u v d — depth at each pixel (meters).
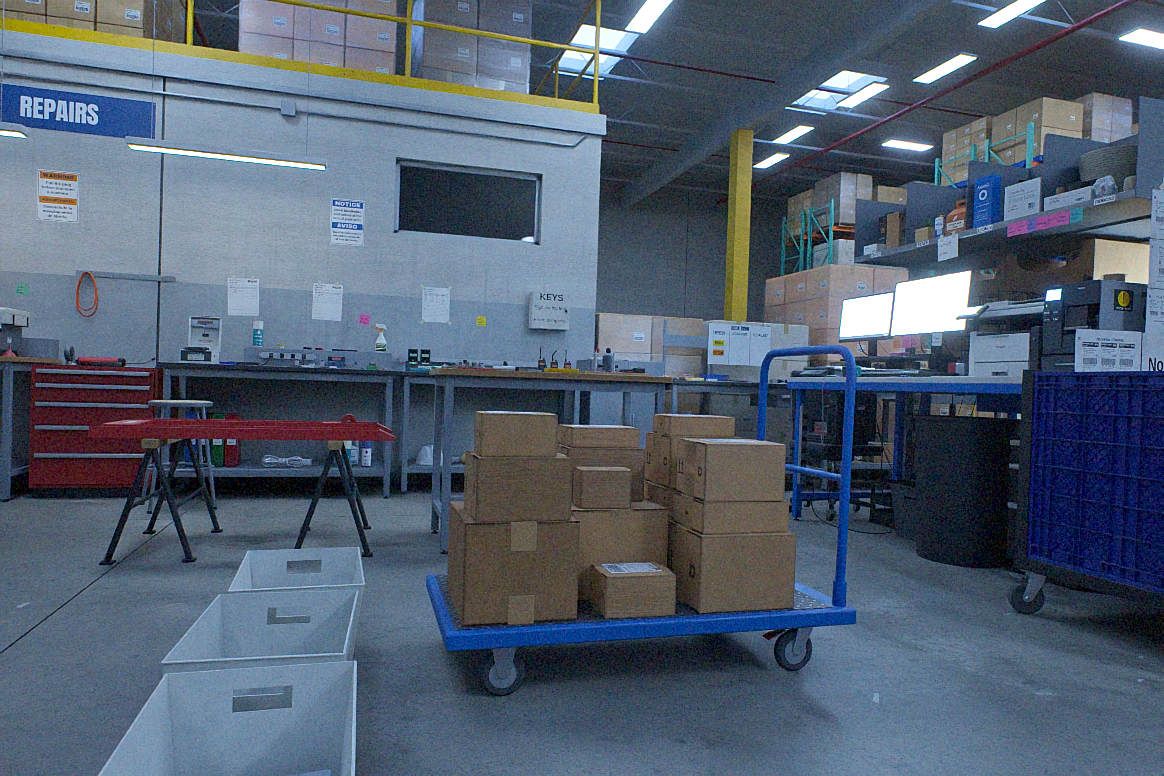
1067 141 3.715
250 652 1.850
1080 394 2.713
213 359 5.059
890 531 4.562
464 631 1.910
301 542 3.420
